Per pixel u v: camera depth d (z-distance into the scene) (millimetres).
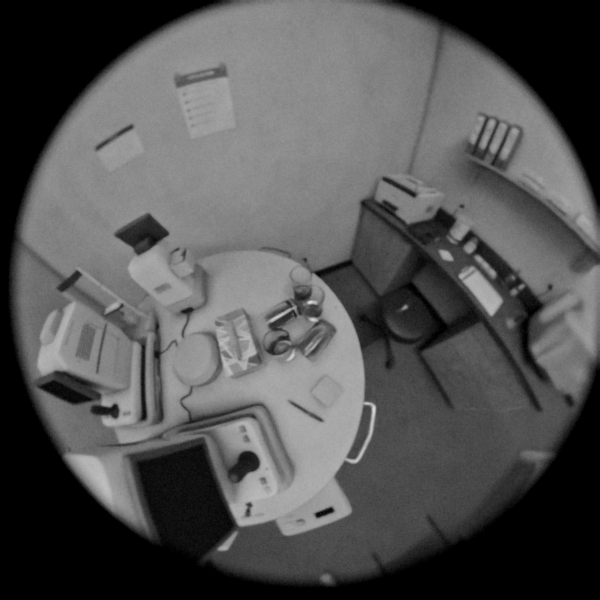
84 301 558
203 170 583
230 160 607
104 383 235
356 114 608
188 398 430
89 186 303
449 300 1142
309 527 216
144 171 434
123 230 337
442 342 860
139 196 495
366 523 443
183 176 554
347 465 743
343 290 1600
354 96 521
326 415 419
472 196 684
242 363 452
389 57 339
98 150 241
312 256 1430
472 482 443
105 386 239
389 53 320
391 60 353
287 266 782
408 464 685
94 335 255
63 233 309
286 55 302
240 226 919
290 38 239
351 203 1129
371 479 660
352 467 730
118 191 414
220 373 494
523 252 493
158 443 153
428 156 825
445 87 410
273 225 1020
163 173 492
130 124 262
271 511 229
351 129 677
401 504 497
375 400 1008
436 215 990
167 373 474
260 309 647
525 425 538
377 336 1201
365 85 475
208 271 783
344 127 659
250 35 194
